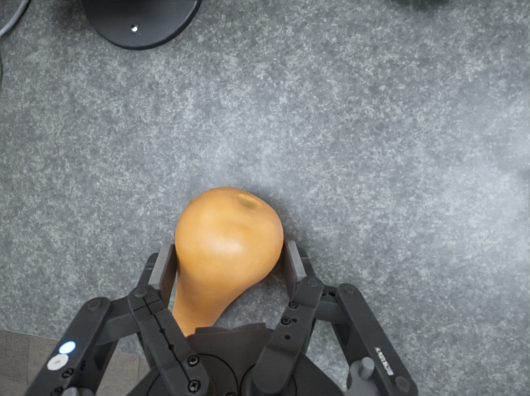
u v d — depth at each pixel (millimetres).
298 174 208
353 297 142
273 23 208
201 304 176
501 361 188
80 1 234
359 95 199
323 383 104
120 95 230
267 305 214
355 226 202
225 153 217
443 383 195
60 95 240
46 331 248
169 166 225
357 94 199
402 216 197
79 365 104
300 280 156
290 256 169
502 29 183
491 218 187
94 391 115
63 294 245
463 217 190
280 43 208
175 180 224
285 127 209
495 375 189
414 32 192
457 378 193
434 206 193
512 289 186
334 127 203
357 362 119
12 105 248
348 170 202
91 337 113
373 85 198
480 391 191
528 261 184
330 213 205
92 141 236
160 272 150
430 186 193
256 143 213
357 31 198
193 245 153
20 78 246
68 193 241
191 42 219
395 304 199
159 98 225
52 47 240
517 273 185
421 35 192
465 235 190
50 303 247
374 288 201
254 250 154
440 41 190
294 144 208
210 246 150
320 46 203
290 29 206
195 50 219
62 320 245
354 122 200
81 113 237
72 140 239
